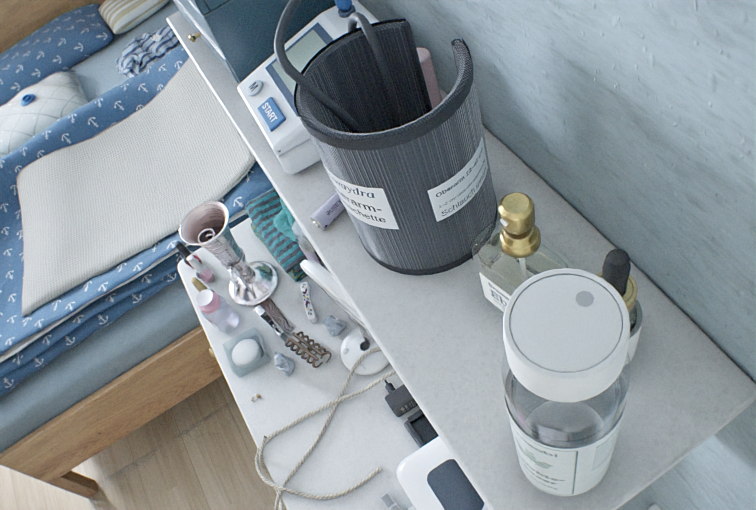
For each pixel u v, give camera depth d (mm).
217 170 1705
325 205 455
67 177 1921
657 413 330
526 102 394
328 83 371
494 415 353
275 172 508
